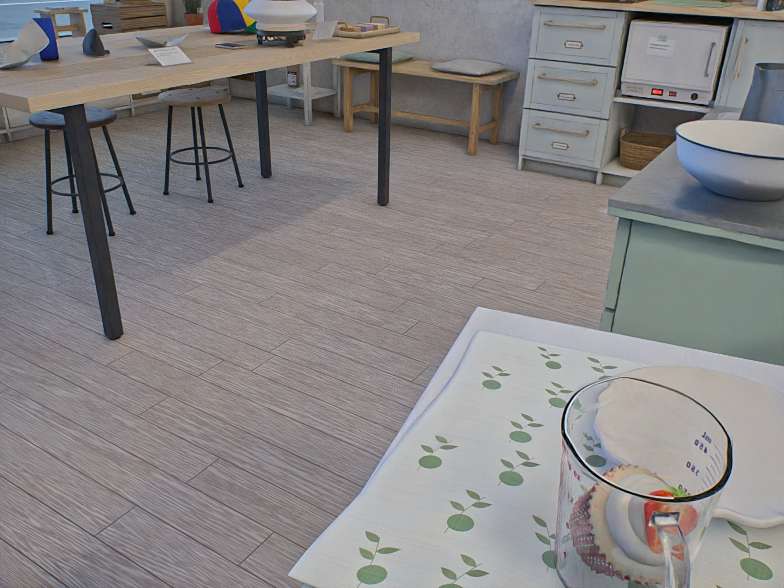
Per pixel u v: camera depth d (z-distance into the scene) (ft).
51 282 8.015
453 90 14.271
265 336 7.040
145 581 4.343
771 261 2.934
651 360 2.294
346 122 14.531
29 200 10.439
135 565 4.451
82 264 8.470
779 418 1.927
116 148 13.081
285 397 6.112
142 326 7.163
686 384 2.064
